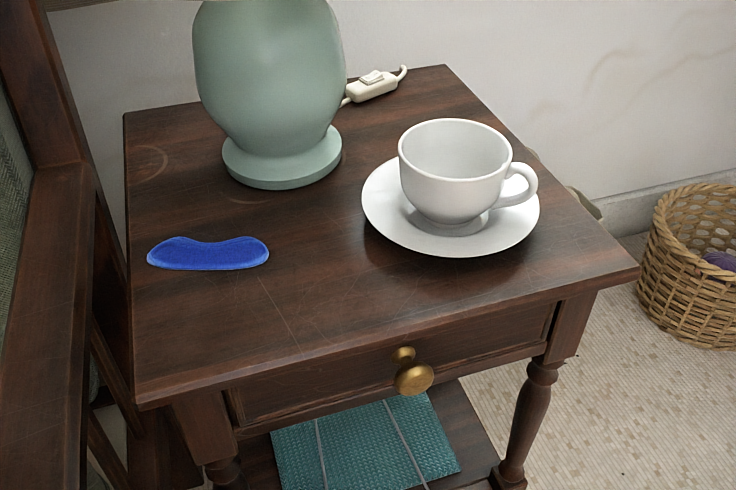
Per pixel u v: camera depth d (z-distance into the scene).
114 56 0.757
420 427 0.788
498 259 0.460
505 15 0.896
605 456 0.933
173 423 0.744
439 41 0.889
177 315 0.419
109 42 0.745
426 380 0.437
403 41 0.870
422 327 0.413
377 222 0.465
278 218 0.499
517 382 1.037
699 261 0.986
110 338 0.640
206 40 0.444
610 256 0.462
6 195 0.499
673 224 1.354
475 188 0.429
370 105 0.643
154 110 0.638
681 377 1.043
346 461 0.753
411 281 0.443
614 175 1.208
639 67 1.045
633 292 1.197
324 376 0.446
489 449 0.772
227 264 0.452
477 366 0.507
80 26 0.723
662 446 0.945
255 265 0.455
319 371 0.440
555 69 0.990
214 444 0.454
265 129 0.472
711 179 1.296
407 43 0.874
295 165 0.521
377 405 0.814
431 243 0.448
